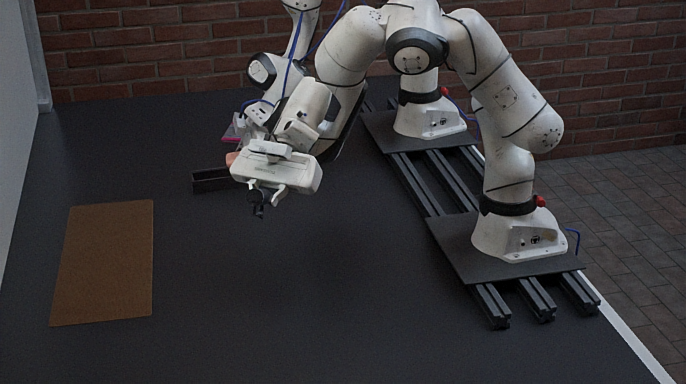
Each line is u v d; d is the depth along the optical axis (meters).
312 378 1.620
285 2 2.152
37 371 1.637
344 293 1.865
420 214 2.171
